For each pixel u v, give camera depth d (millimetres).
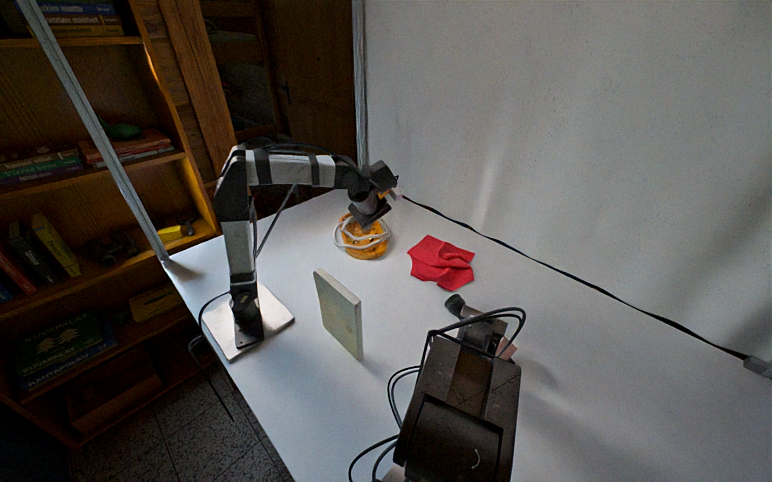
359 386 708
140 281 1416
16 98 936
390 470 567
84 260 1133
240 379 716
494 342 623
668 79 681
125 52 1062
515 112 936
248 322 819
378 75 1263
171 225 1327
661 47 666
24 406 1071
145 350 1494
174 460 1283
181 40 1149
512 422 259
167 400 1480
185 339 1665
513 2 834
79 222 1169
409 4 1042
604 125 793
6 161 850
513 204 1078
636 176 795
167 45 1142
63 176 917
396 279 996
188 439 1347
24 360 1077
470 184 1174
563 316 884
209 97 1293
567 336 829
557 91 843
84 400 1391
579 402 687
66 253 1040
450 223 1270
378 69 1250
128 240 1160
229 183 584
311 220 1271
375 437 623
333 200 1410
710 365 766
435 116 1153
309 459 590
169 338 1644
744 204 672
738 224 694
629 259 886
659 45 666
